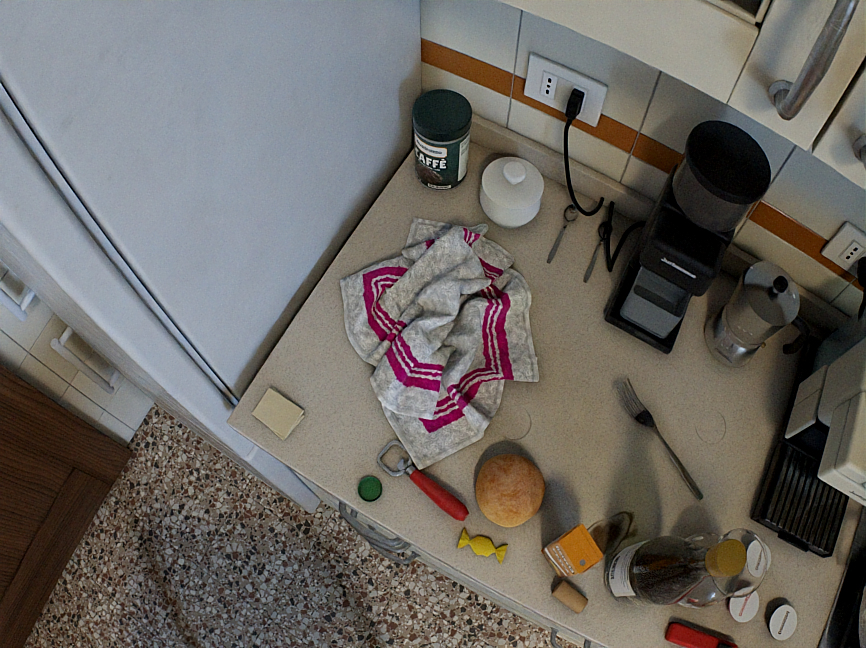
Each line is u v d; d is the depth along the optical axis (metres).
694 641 0.676
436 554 0.756
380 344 0.868
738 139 0.647
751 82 0.310
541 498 0.746
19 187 0.378
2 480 1.190
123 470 1.692
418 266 0.878
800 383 0.795
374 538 0.866
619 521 0.766
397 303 0.884
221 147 0.593
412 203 0.967
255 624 1.520
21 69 0.331
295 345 0.874
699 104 0.717
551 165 0.956
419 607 1.543
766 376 0.841
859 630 0.625
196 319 0.696
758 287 0.729
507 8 0.766
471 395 0.836
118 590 1.544
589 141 0.892
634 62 0.726
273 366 0.861
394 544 0.863
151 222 0.546
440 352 0.835
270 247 0.785
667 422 0.819
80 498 1.519
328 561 1.595
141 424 1.751
